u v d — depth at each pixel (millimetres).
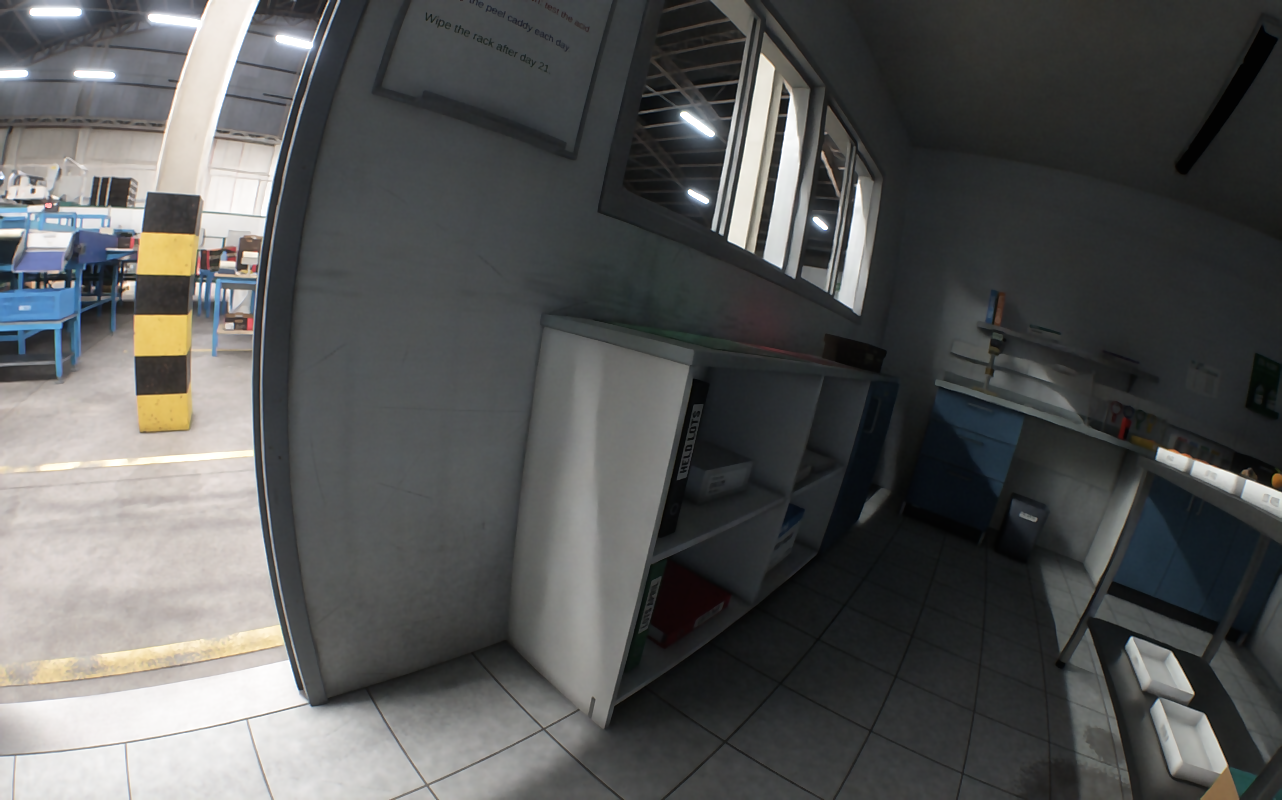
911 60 1853
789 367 1003
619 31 840
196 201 1437
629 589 836
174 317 1519
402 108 601
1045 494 2446
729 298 1468
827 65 1576
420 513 865
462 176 729
